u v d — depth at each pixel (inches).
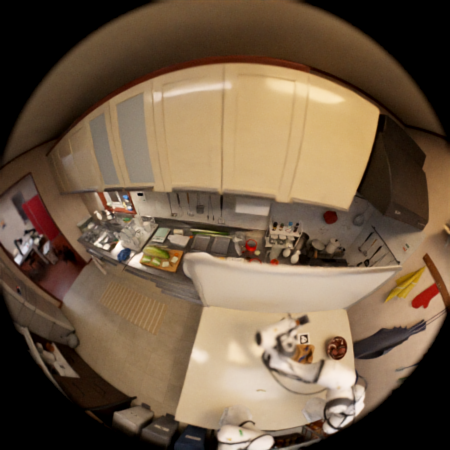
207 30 6.51
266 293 23.82
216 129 20.21
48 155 22.25
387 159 11.33
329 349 20.53
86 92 11.90
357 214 37.83
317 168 21.30
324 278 18.25
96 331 34.29
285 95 14.32
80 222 56.12
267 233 50.95
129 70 13.34
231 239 51.28
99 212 63.04
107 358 25.71
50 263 52.59
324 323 27.96
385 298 20.98
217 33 7.56
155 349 37.98
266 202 32.62
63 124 19.00
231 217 49.47
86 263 64.12
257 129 19.45
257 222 49.04
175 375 29.94
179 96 16.40
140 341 39.15
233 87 14.70
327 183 22.60
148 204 51.65
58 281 45.07
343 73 10.25
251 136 20.48
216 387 16.39
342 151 17.55
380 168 13.63
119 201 57.68
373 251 33.02
